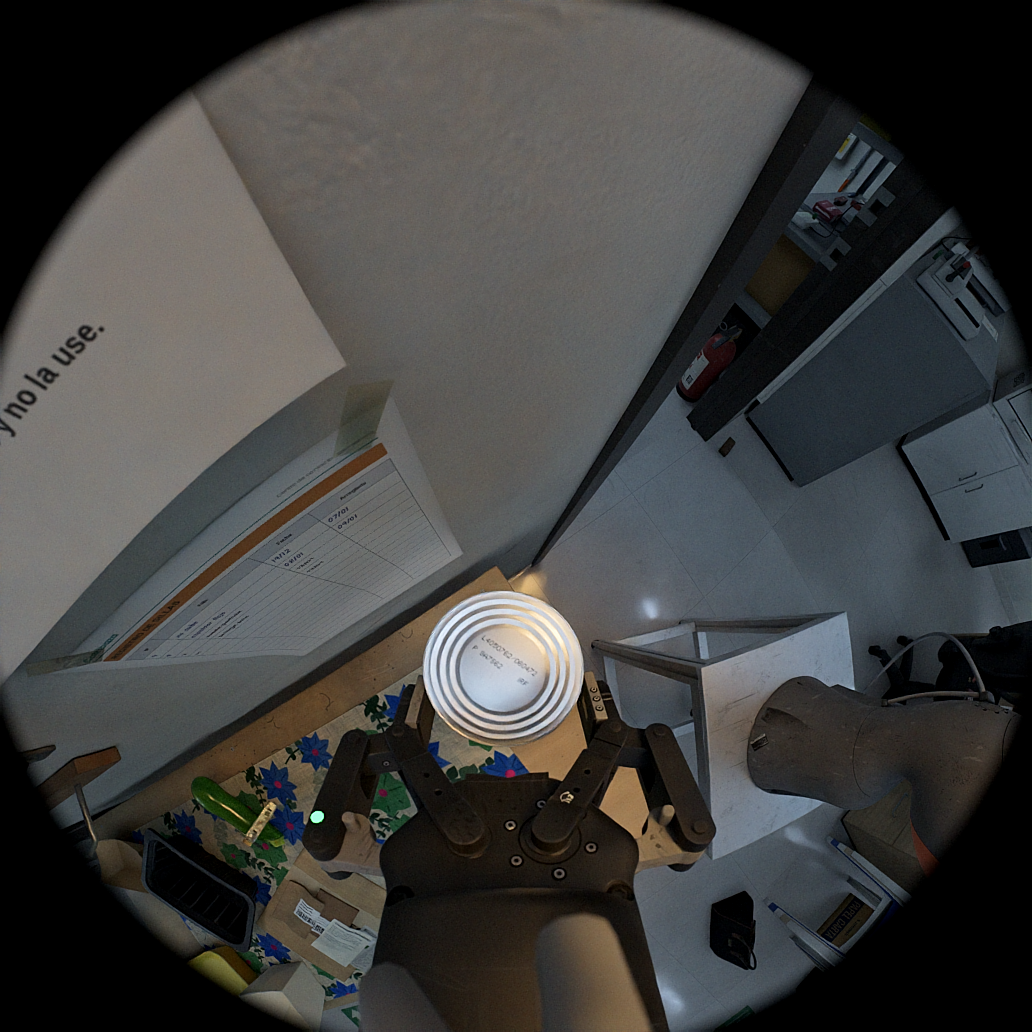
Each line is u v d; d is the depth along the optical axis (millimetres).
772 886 1015
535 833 86
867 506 1503
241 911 364
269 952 348
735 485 1479
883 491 1536
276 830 418
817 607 1360
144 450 61
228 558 132
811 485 1506
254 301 56
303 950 356
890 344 733
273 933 360
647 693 1264
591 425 303
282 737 475
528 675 164
